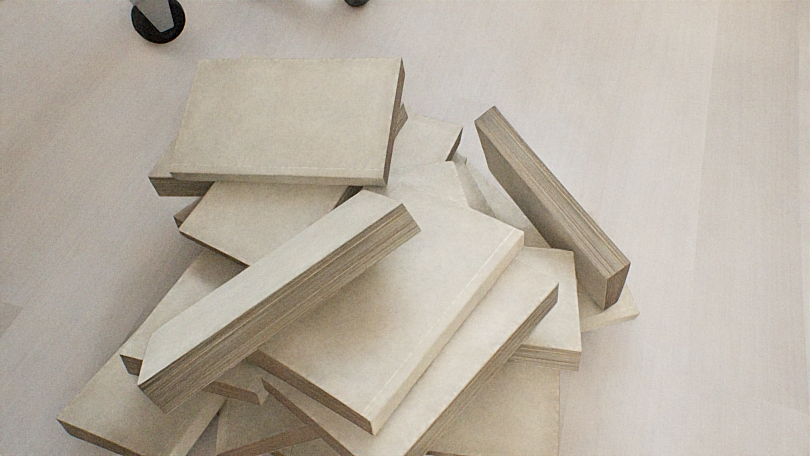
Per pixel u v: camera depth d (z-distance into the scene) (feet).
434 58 2.792
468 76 2.738
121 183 2.339
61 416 1.702
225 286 1.535
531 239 2.099
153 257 2.172
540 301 1.459
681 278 2.218
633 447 1.892
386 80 1.737
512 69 2.773
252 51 2.761
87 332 2.016
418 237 1.556
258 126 1.766
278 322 1.278
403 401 1.307
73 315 2.046
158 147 2.440
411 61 2.775
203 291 1.682
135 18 2.624
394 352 1.326
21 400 1.897
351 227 1.363
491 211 2.053
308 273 1.283
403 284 1.452
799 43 2.925
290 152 1.717
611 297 1.880
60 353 1.977
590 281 1.869
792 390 2.017
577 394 1.970
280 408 1.636
